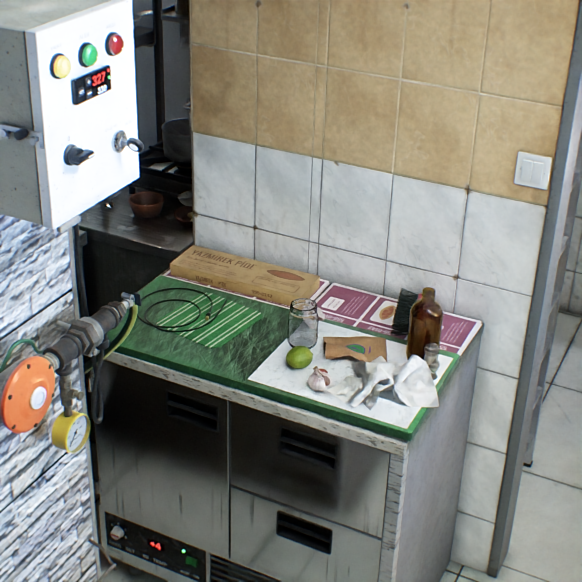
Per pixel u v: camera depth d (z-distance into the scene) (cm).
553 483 358.8
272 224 300.1
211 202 306.9
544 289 268.2
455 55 253.0
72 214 137.7
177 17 287.4
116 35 135.2
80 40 130.1
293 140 284.7
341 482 247.6
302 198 291.5
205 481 269.5
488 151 259.8
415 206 276.1
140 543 297.3
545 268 265.5
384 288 291.8
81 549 191.1
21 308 157.1
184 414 265.3
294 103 279.5
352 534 253.4
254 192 298.2
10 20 127.0
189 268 294.9
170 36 509.1
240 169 297.0
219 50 283.1
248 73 282.1
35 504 173.4
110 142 141.7
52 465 175.6
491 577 318.2
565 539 334.1
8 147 132.2
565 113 245.8
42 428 170.0
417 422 235.9
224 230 309.1
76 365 174.9
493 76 250.8
